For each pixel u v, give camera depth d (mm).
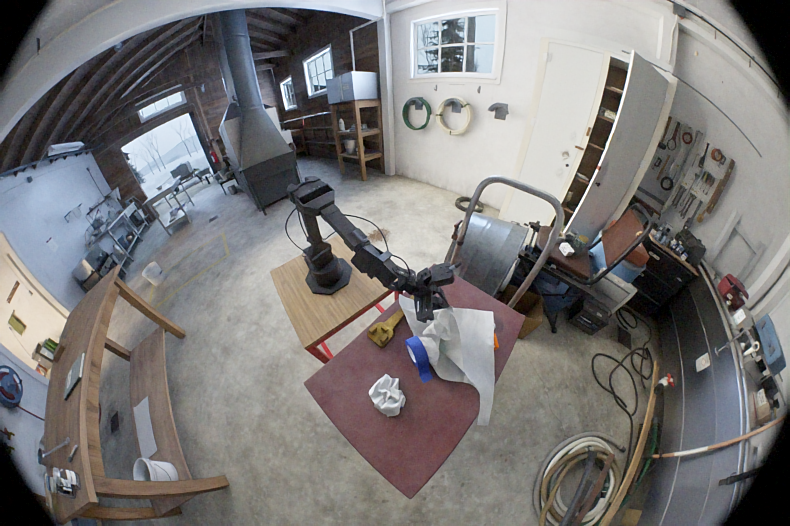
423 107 2191
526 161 1396
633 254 724
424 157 2701
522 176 1500
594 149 1062
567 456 473
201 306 1366
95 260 1035
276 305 1400
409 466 322
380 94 2392
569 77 733
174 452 385
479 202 2381
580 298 1063
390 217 2243
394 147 2961
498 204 2295
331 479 600
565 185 1242
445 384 473
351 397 458
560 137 1065
